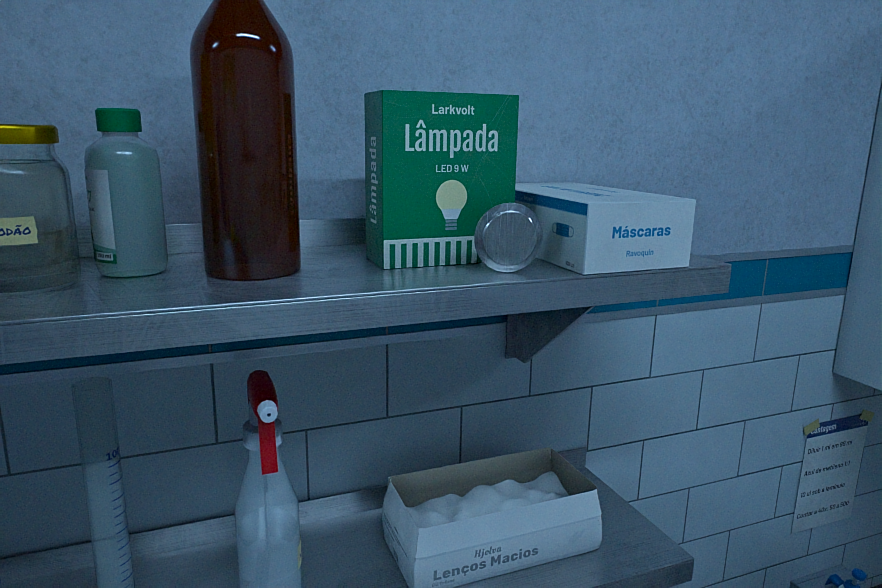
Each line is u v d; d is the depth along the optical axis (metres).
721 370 0.984
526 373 0.853
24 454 0.650
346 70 0.680
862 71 0.951
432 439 0.823
